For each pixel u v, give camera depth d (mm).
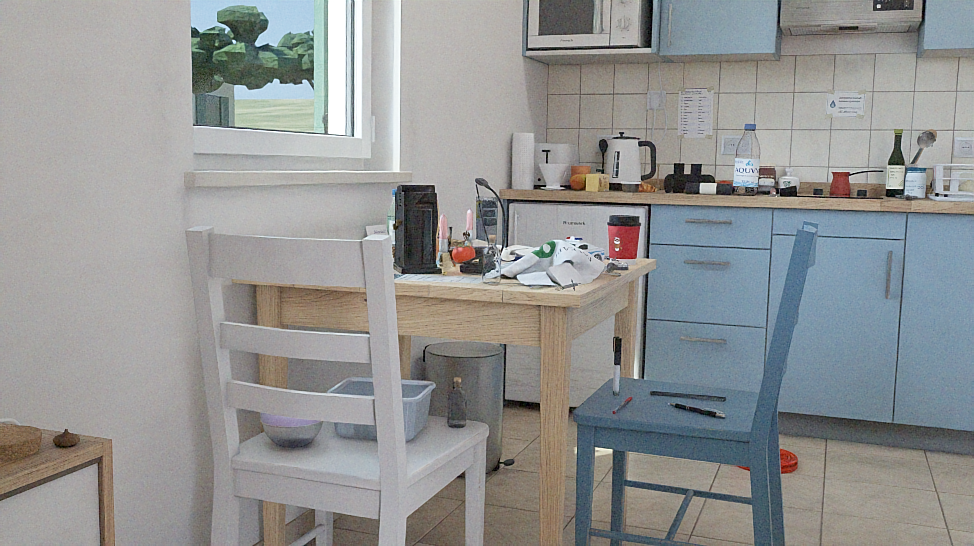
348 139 2758
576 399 3760
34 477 1147
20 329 1586
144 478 1898
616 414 2060
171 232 1931
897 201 3265
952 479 3093
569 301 1828
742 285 3516
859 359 3399
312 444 1803
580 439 2063
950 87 3725
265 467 1693
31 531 1158
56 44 1623
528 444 3400
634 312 2520
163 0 1869
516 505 2782
